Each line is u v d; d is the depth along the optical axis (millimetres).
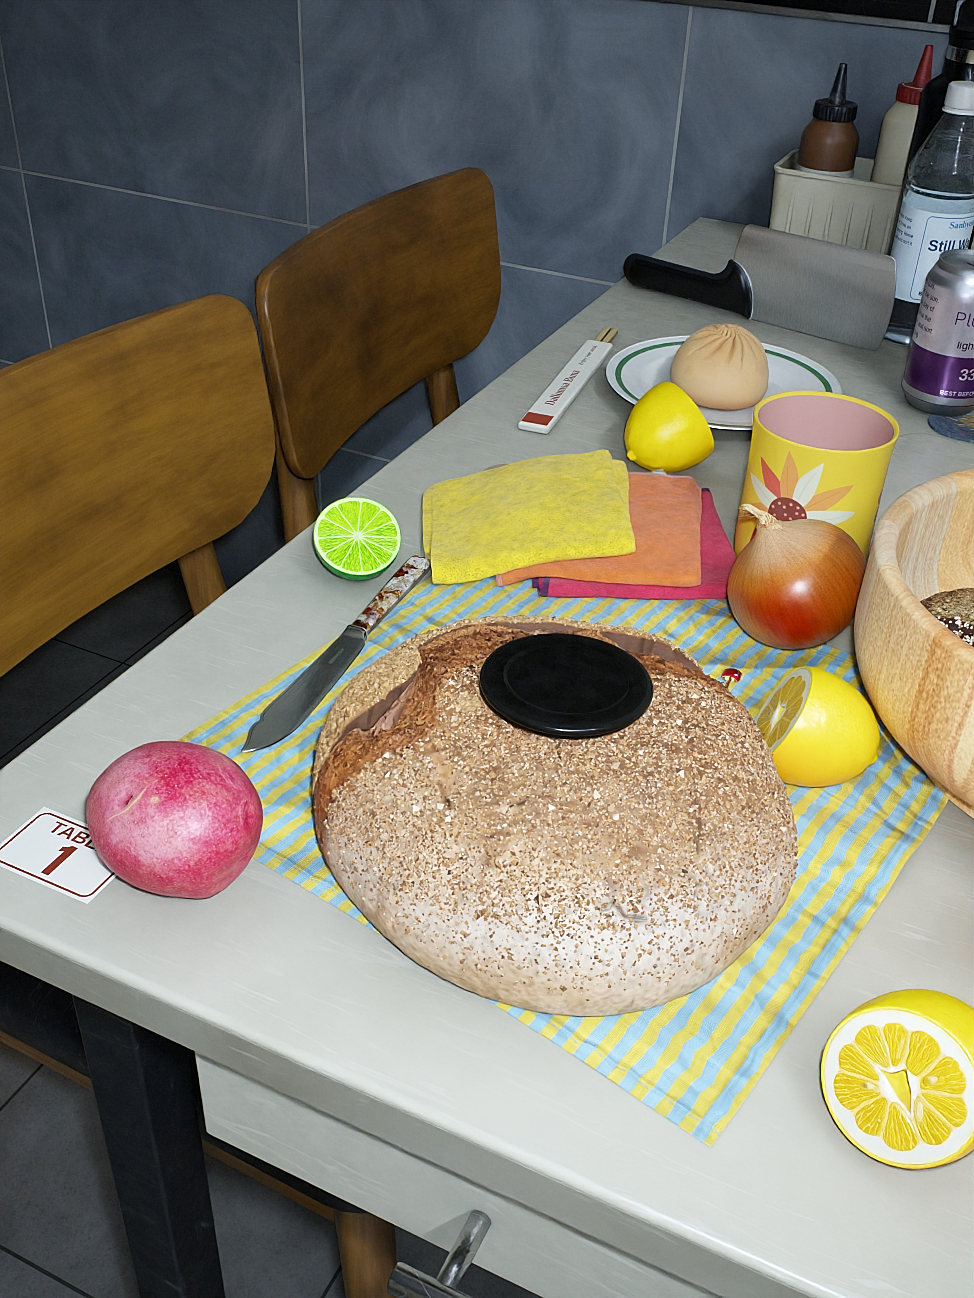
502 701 527
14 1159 1264
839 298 1128
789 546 698
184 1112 741
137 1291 1160
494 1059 498
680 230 1493
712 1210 449
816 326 1154
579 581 774
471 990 516
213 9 1612
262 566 796
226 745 649
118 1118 720
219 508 1069
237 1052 514
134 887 566
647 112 1441
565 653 561
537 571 771
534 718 518
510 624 621
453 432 967
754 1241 440
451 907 499
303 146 1655
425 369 1374
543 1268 519
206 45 1643
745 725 568
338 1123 532
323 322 1171
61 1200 1230
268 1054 504
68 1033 865
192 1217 791
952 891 584
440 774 519
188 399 1014
